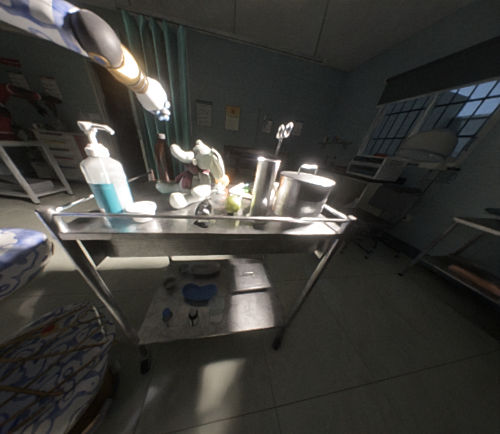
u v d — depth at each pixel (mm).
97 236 280
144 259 1198
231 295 770
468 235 1266
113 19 1917
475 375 737
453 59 1361
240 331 628
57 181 2604
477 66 1228
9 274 301
